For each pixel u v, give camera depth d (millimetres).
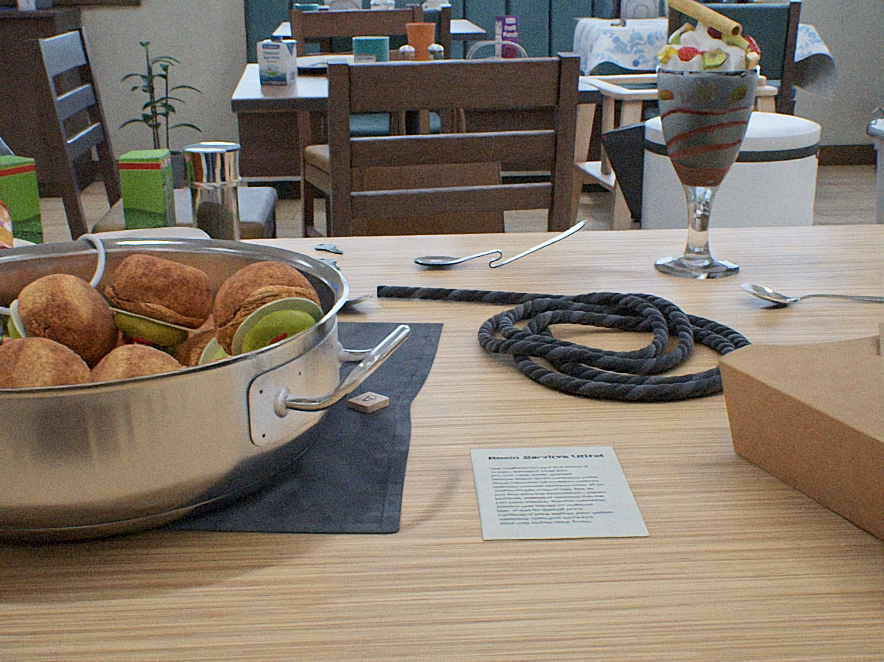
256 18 5396
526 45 5484
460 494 647
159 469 580
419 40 3038
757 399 657
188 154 1063
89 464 566
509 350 836
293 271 666
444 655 500
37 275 805
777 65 3970
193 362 689
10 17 5017
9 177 1042
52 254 806
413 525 613
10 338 694
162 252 818
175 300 688
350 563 576
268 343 648
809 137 2308
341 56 3111
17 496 566
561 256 1143
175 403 575
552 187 2107
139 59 5516
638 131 2458
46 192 5293
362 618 528
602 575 562
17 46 5065
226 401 592
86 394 556
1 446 558
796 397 624
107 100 5564
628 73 5533
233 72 5558
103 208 5066
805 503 632
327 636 514
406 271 1097
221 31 5498
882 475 575
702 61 1006
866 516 596
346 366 845
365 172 2213
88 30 5464
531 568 569
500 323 882
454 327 933
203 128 5629
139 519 592
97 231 2637
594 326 931
